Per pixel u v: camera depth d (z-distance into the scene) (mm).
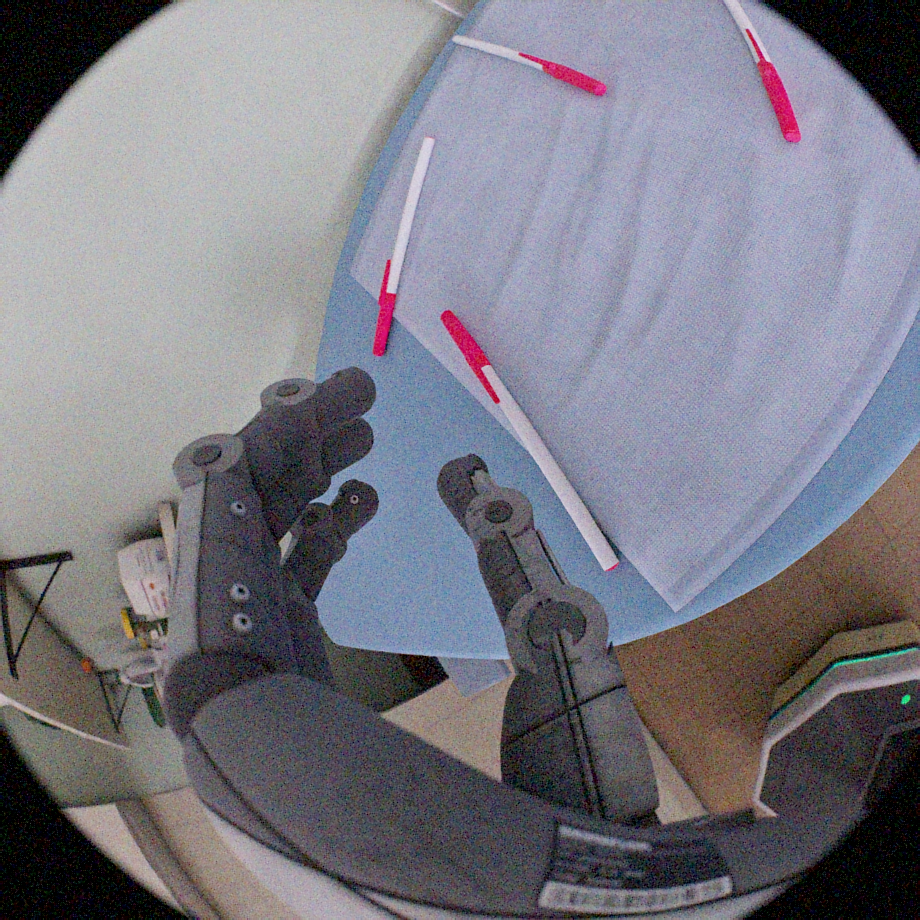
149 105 141
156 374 330
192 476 66
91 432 313
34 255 154
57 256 174
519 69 153
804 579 705
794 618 718
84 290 215
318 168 277
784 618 738
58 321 212
